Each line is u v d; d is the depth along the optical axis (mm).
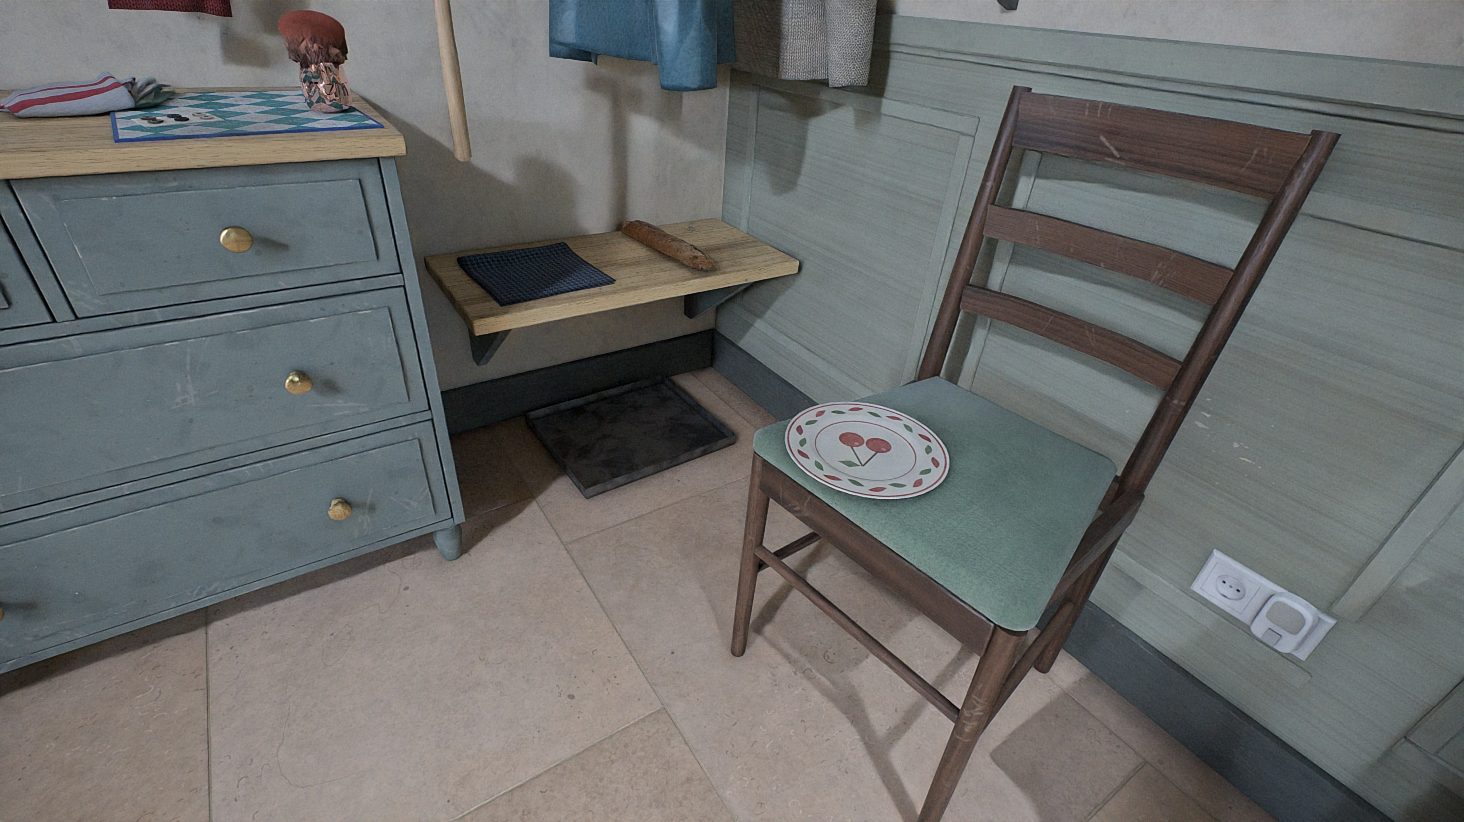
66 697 1024
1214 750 1028
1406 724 833
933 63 1155
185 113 894
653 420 1763
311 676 1079
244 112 924
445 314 1527
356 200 902
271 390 957
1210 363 817
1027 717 1096
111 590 967
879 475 833
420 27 1241
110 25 1022
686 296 1870
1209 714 1020
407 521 1187
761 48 1272
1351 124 737
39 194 733
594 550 1356
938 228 1226
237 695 1044
